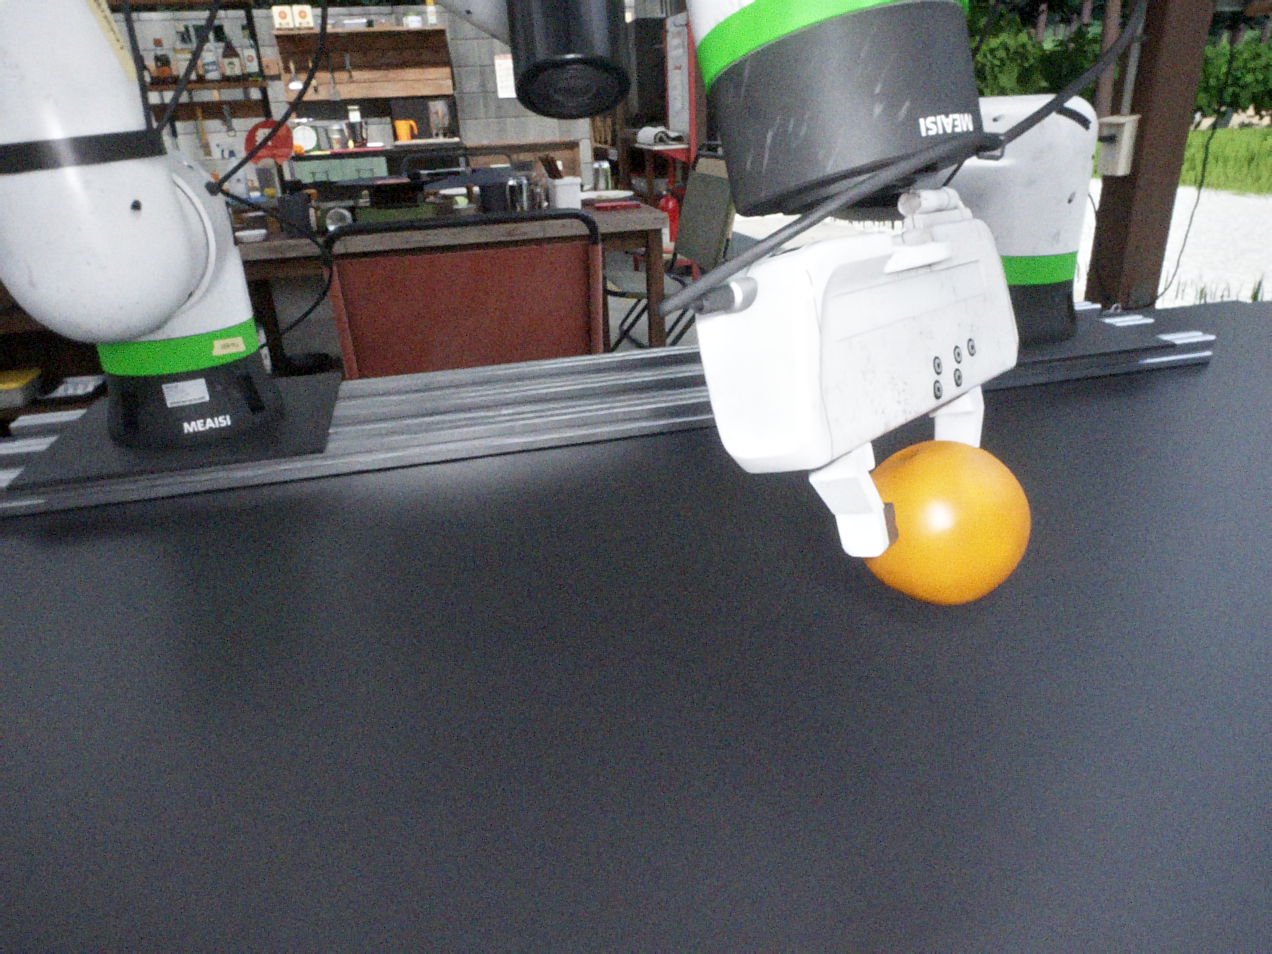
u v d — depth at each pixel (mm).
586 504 721
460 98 7054
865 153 309
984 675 489
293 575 632
